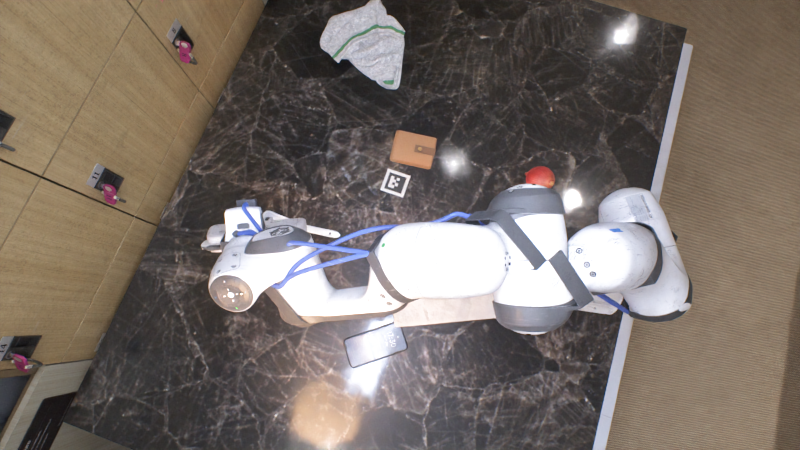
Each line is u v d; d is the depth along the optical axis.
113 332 1.071
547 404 1.038
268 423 1.025
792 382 1.856
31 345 1.044
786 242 1.995
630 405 1.831
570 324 1.081
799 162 2.085
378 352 1.053
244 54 1.249
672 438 1.803
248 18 1.469
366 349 1.054
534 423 1.028
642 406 1.831
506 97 1.222
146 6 1.022
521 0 1.295
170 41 1.141
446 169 1.172
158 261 1.111
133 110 1.096
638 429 1.810
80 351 1.213
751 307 1.927
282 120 1.202
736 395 1.843
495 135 1.195
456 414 1.032
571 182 1.166
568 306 0.569
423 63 1.245
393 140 1.191
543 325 0.563
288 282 0.682
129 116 1.089
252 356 1.059
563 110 1.214
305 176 1.166
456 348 1.066
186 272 1.105
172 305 1.086
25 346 1.017
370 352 1.052
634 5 2.281
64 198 0.981
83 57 0.905
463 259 0.523
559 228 0.570
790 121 2.134
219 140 1.188
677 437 1.804
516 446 1.017
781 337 1.898
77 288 1.118
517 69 1.242
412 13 1.283
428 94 1.223
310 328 1.075
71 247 1.051
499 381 1.049
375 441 1.017
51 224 0.970
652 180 1.168
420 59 1.248
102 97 0.988
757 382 1.855
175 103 1.247
